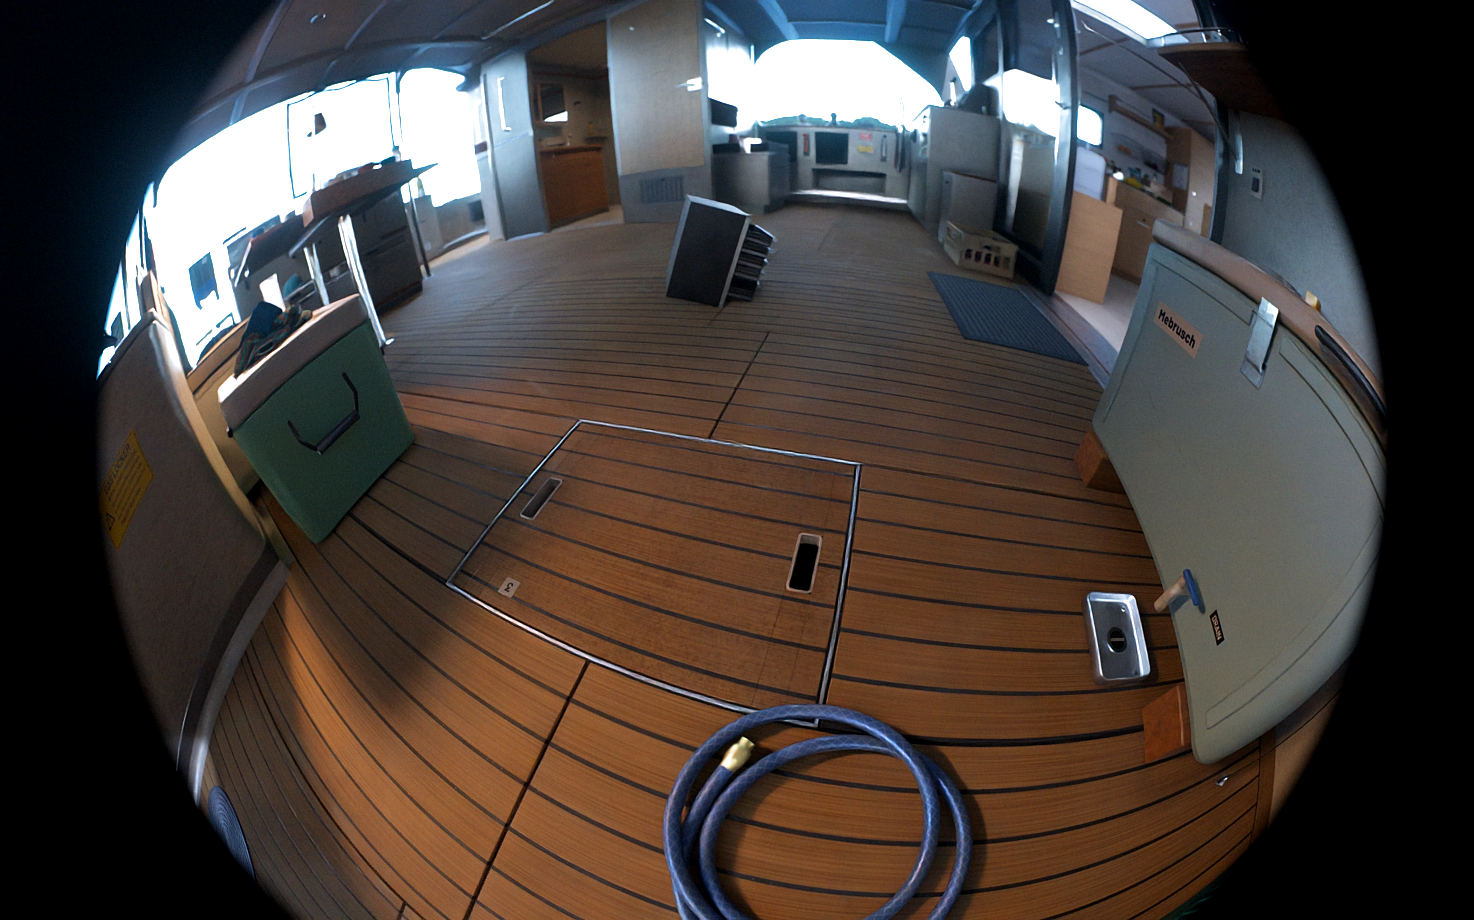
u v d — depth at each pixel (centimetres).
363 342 52.7
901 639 39.6
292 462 40.3
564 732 32.3
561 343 103.9
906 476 59.3
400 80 139.0
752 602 45.0
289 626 33.6
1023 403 74.0
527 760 29.3
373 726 27.3
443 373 98.1
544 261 205.3
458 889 15.2
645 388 81.8
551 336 108.9
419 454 68.6
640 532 53.5
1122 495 51.5
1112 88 141.6
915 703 33.8
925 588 44.3
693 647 40.8
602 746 31.6
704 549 51.1
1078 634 35.4
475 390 87.5
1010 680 33.5
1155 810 13.3
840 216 279.2
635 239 224.5
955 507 53.8
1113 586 39.1
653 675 38.2
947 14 161.1
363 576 44.5
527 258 224.8
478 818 22.9
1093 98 161.6
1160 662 28.0
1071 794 21.0
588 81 346.0
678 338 100.2
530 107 239.3
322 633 34.9
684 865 21.1
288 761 16.4
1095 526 47.6
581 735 32.3
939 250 192.3
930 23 189.3
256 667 24.6
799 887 20.5
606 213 392.3
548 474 63.0
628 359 92.7
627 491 59.6
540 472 63.5
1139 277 219.2
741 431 69.3
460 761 27.5
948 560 47.0
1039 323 110.9
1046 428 67.2
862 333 99.5
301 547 47.0
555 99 301.0
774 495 58.0
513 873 19.0
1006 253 151.8
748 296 117.8
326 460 48.2
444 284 213.4
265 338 35.4
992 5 112.8
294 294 118.4
